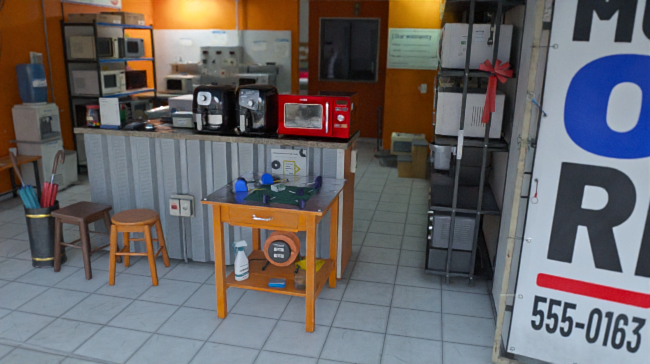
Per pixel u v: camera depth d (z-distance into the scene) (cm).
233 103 345.6
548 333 241.2
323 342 274.4
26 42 519.8
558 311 236.5
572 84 210.9
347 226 361.3
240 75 700.4
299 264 315.5
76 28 591.0
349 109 321.1
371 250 401.4
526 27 276.7
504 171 343.3
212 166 348.5
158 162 358.3
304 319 297.4
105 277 343.9
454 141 321.4
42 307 302.1
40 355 255.0
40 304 305.5
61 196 523.0
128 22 625.8
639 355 223.8
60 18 565.2
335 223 323.7
